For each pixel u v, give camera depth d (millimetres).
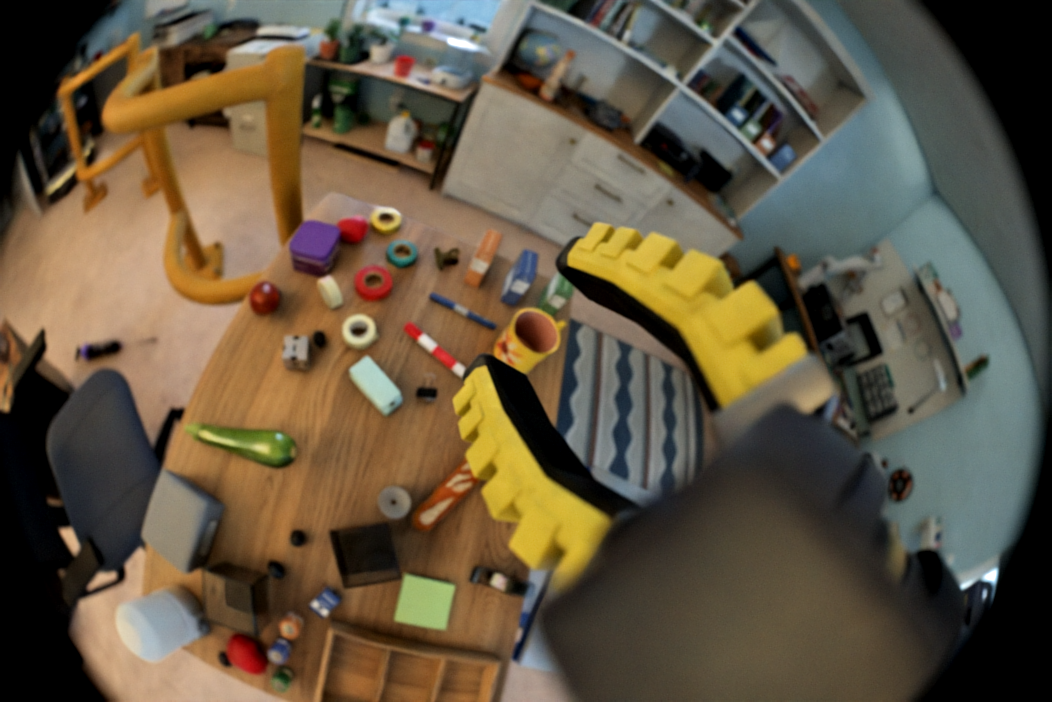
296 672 244
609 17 899
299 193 631
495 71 1214
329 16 1046
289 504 367
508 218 1921
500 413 89
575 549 54
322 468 412
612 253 83
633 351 1880
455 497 454
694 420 1867
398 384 516
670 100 1164
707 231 1612
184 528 231
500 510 71
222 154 1281
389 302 570
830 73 759
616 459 1515
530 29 1164
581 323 1797
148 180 940
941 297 805
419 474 469
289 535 336
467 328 614
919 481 804
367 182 1633
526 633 493
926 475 766
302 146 1557
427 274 628
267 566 300
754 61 830
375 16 1145
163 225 976
